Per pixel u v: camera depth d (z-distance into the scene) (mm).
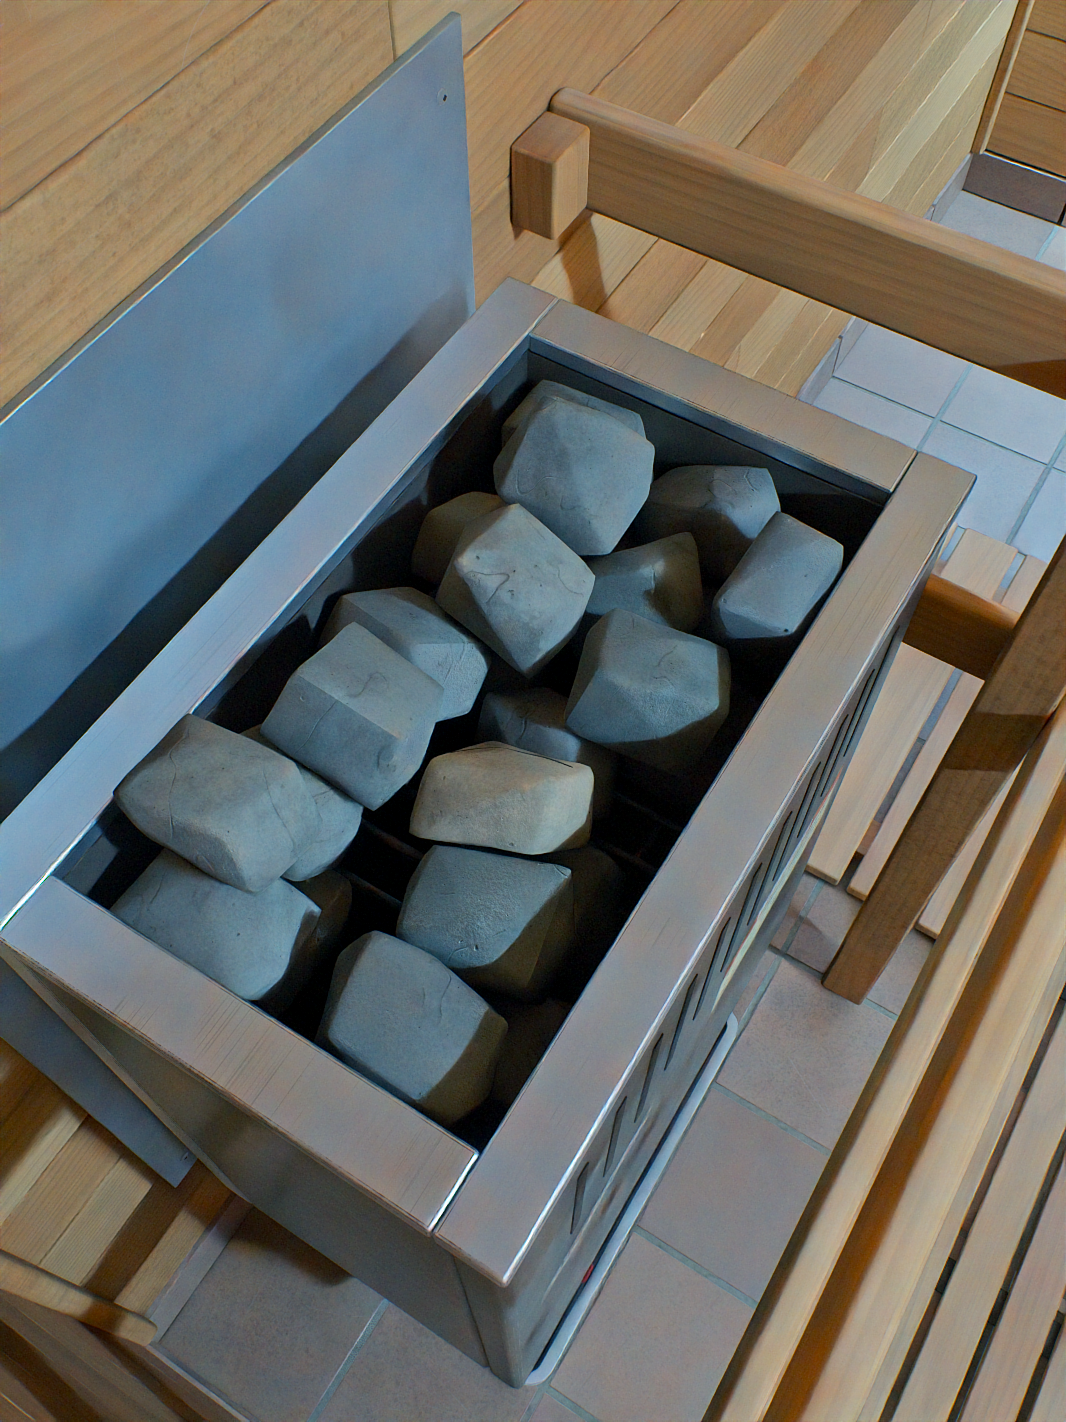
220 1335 1129
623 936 491
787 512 654
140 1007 478
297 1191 630
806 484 631
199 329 538
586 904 571
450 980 500
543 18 673
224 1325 1133
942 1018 697
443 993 495
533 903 521
